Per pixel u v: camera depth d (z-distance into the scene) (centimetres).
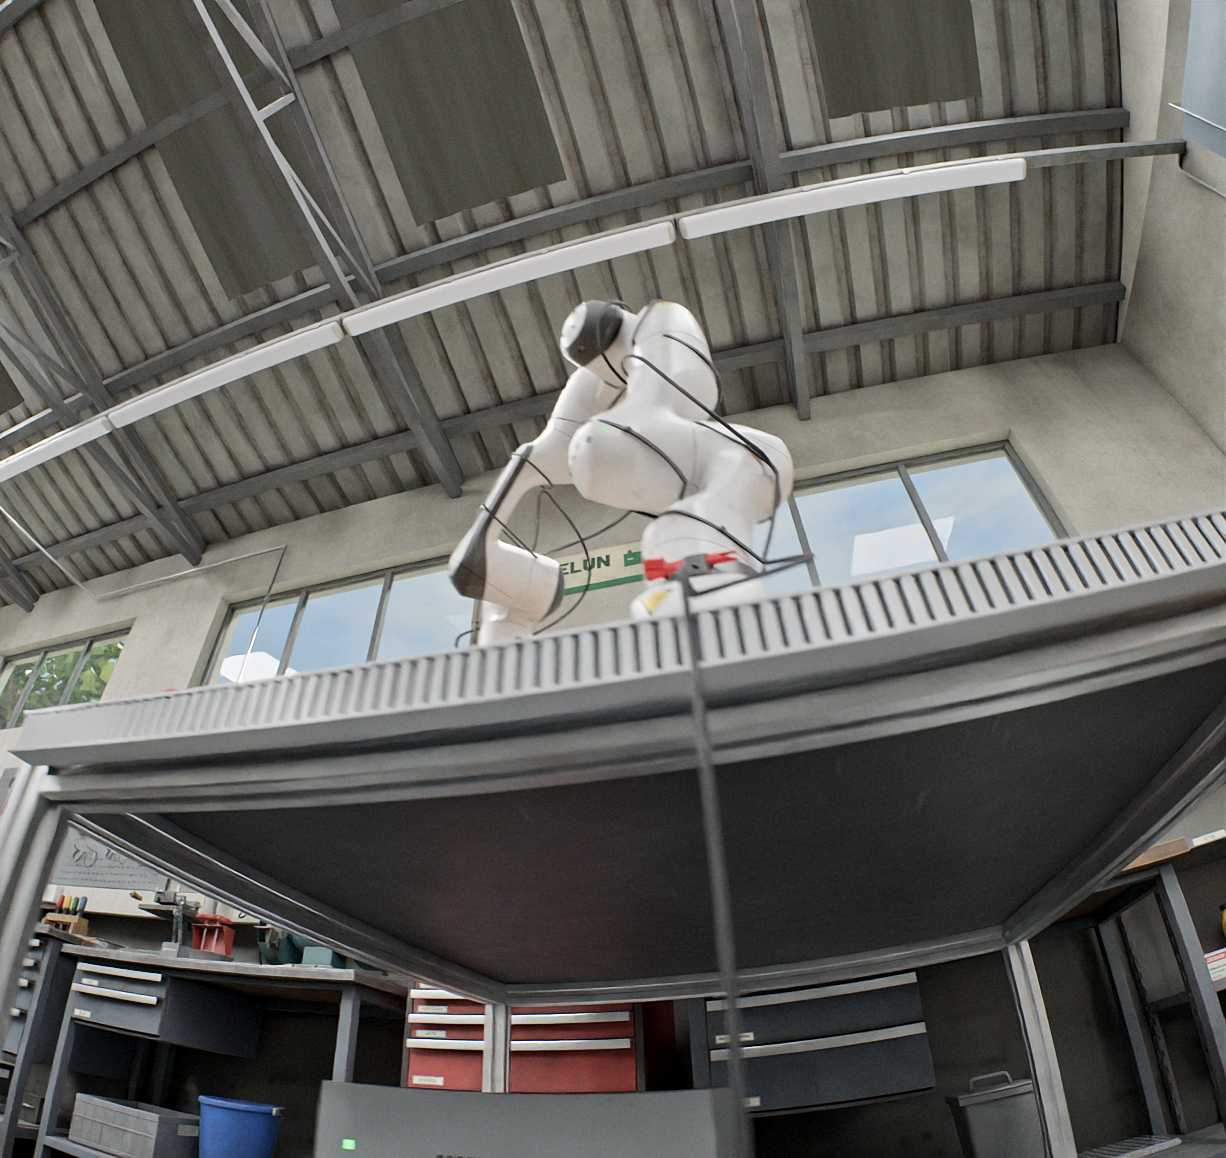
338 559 393.8
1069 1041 155.2
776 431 360.9
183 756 50.8
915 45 261.0
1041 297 325.0
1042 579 37.5
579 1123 50.6
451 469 398.6
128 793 50.3
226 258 335.5
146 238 329.1
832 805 63.7
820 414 360.4
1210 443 272.3
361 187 314.5
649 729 42.5
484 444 406.4
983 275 330.8
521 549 109.5
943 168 246.8
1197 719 56.0
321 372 378.3
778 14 258.9
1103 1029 153.5
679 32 267.6
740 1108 21.6
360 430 401.4
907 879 87.4
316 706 45.3
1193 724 56.8
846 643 38.3
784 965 132.9
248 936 250.3
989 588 38.0
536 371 376.4
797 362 333.8
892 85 276.7
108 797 51.3
